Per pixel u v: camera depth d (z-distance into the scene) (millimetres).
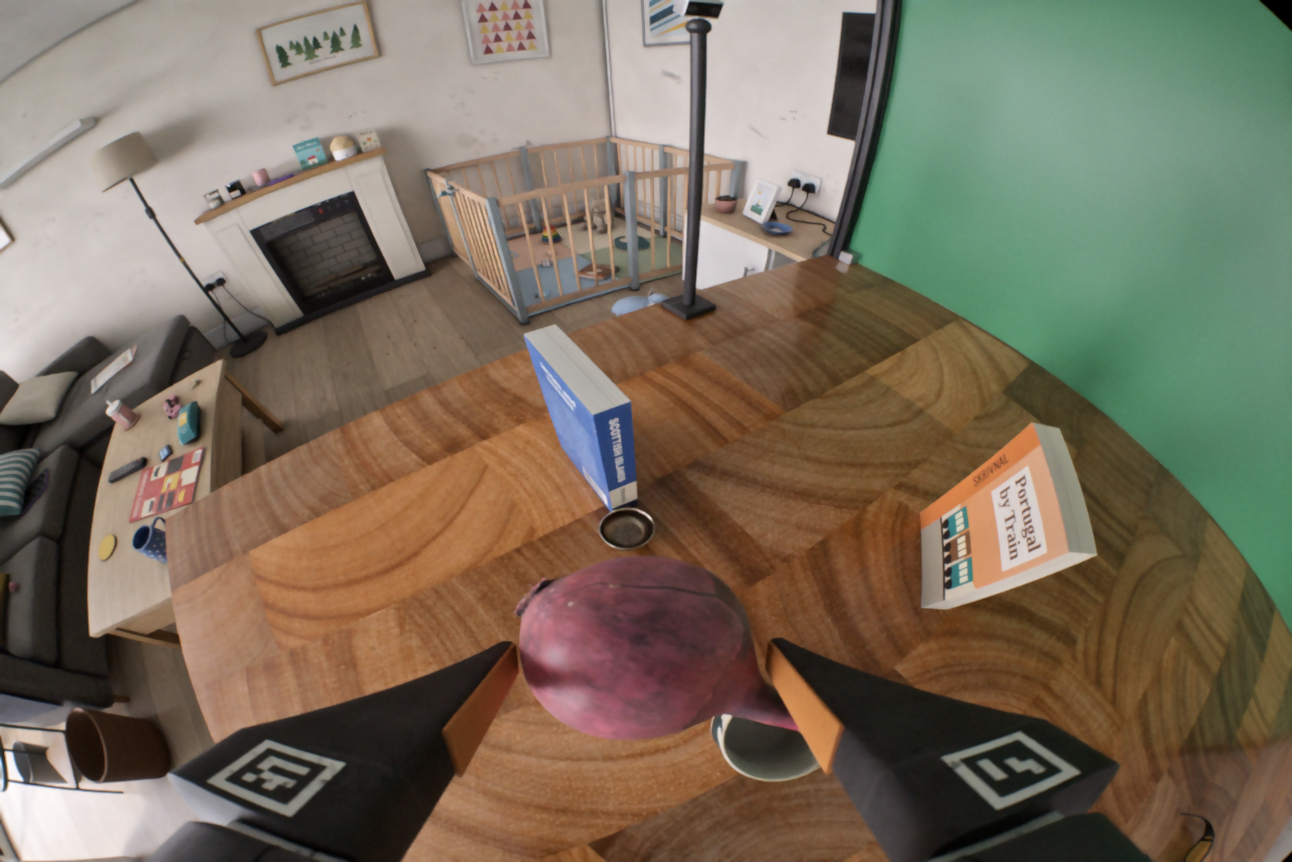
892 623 350
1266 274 152
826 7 695
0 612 423
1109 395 486
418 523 442
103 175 696
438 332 1804
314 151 1344
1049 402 526
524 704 319
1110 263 374
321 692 313
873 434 498
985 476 316
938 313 674
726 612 114
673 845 223
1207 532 336
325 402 1556
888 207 643
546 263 2105
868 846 198
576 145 2038
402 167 1742
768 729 287
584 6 1245
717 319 654
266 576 394
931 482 449
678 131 1721
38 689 348
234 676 310
